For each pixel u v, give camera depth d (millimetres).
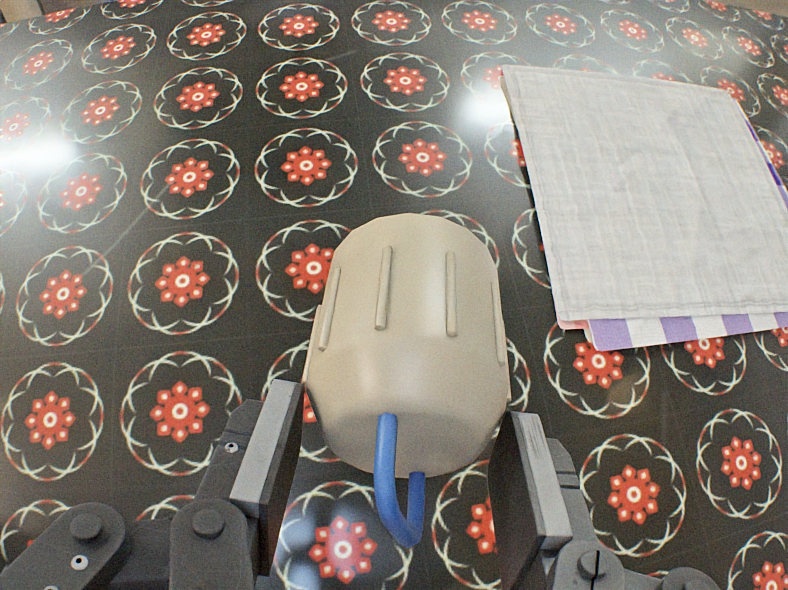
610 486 233
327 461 230
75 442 221
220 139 307
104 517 72
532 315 270
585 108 339
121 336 247
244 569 70
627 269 283
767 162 340
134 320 251
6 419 221
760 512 229
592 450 240
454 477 231
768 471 240
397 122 323
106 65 334
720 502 231
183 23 358
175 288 261
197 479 220
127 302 255
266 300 262
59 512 205
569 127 329
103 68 332
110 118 310
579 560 78
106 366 239
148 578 69
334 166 303
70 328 246
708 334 270
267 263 271
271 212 286
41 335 242
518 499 99
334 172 301
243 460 90
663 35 403
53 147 297
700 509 229
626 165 319
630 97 350
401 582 208
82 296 254
